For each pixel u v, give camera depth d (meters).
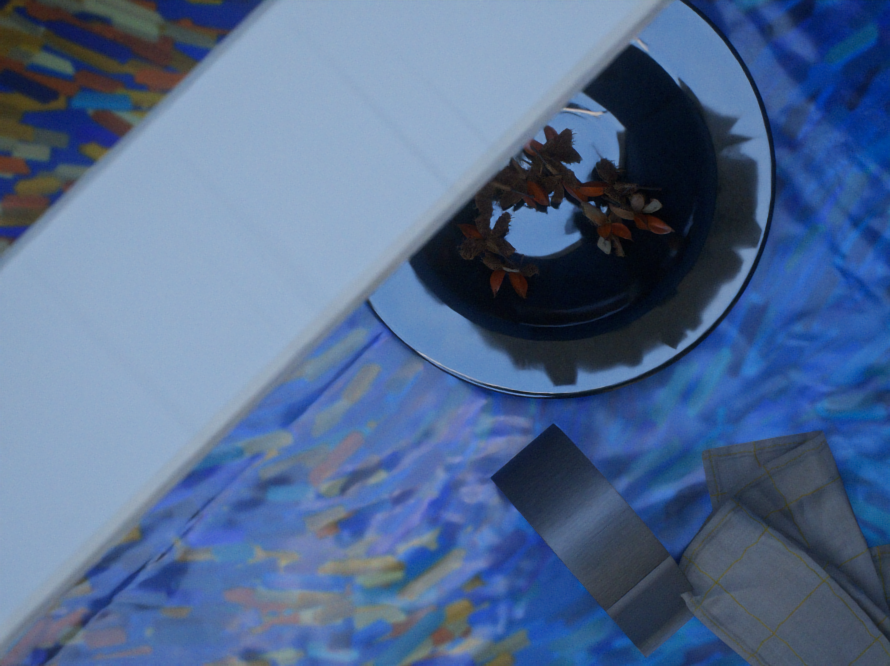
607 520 1.186
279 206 0.300
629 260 1.279
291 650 1.287
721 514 1.266
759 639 1.278
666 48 1.262
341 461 1.292
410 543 1.289
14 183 1.305
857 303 1.292
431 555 1.288
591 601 1.285
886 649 1.245
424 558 1.288
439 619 1.286
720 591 1.276
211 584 1.290
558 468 1.199
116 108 1.306
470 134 0.300
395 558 1.289
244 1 1.308
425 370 1.294
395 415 1.293
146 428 0.299
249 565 1.290
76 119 1.306
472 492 1.290
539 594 1.286
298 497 1.292
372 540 1.289
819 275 1.293
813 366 1.290
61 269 0.300
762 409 1.289
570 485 1.192
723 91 1.259
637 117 1.284
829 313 1.292
